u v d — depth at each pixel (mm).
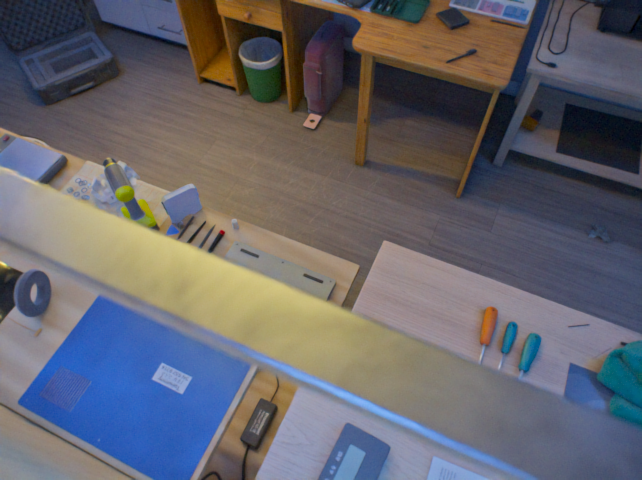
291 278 1321
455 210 2366
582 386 1031
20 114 2781
